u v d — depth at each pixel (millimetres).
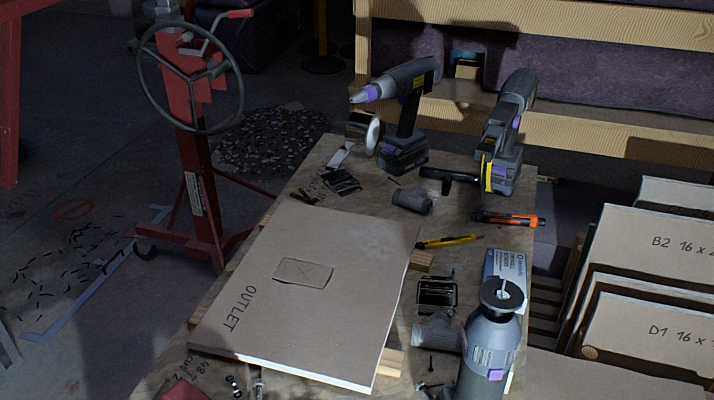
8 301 2064
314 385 823
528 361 1238
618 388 1183
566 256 1801
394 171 1290
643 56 1402
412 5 1474
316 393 812
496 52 1507
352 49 4179
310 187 1257
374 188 1257
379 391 816
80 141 3064
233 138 3058
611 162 2942
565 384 1189
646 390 1179
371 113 1330
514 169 1206
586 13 1359
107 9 4878
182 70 1622
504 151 1215
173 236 2111
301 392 813
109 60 4057
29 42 4350
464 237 1107
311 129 3174
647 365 1291
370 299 922
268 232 1066
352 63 4062
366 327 872
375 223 1093
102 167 2844
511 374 788
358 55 1561
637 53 1403
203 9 3662
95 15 4939
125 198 2620
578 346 1361
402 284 1002
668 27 1323
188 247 2037
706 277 1262
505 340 578
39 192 2652
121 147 3015
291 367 808
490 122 1003
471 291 989
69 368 1820
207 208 1847
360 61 1569
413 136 1292
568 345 1419
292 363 813
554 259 1821
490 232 1129
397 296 929
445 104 1565
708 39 1312
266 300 918
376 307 907
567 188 2053
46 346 1894
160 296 2094
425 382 830
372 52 1617
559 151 3032
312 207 1135
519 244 1099
